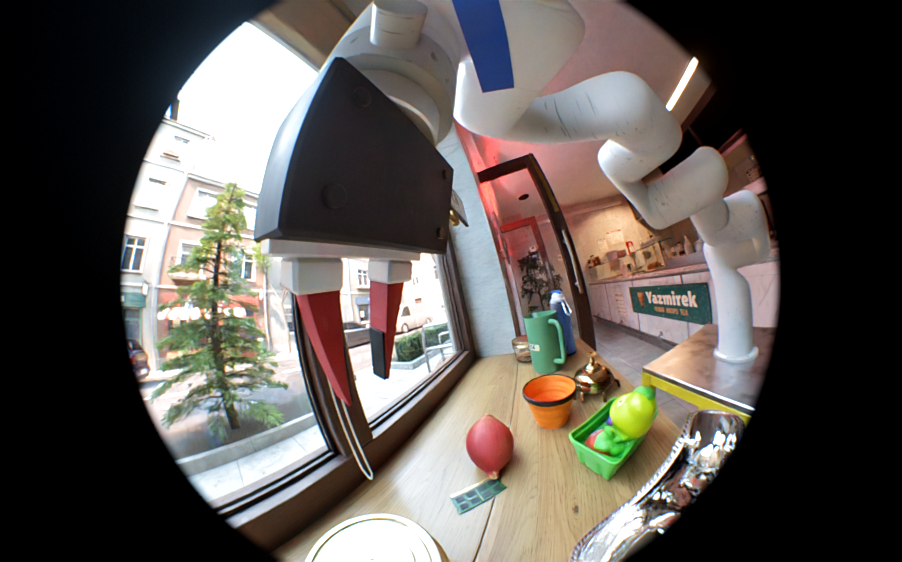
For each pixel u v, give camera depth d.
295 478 0.092
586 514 0.056
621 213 2.893
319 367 0.180
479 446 0.169
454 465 0.184
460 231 0.809
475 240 0.777
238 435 0.626
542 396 0.276
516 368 0.513
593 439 0.120
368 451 0.184
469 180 0.807
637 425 0.087
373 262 0.086
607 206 3.001
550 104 0.129
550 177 2.324
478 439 0.177
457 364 0.550
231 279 1.089
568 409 0.206
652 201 0.168
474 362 0.674
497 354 0.704
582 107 0.110
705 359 0.156
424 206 0.072
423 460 0.200
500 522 0.081
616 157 0.162
